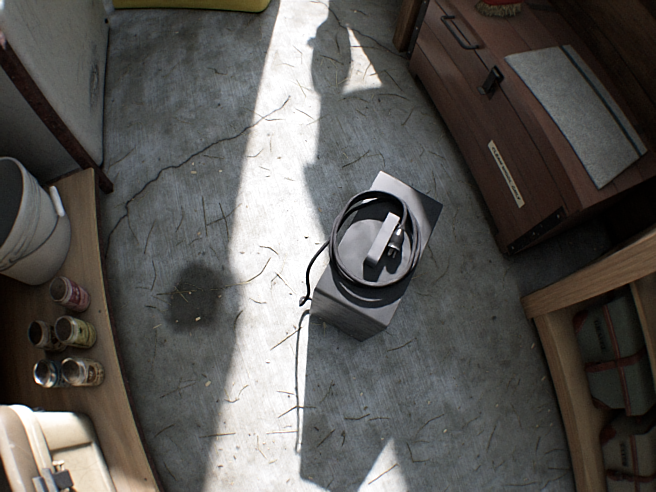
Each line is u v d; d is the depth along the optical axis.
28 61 0.606
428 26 1.071
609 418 0.832
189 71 1.272
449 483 0.866
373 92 1.277
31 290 0.804
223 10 1.404
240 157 1.158
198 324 0.983
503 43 0.845
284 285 1.035
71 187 0.910
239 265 1.046
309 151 1.178
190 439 0.874
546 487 0.851
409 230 0.787
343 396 0.945
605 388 0.781
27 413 0.461
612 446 0.736
